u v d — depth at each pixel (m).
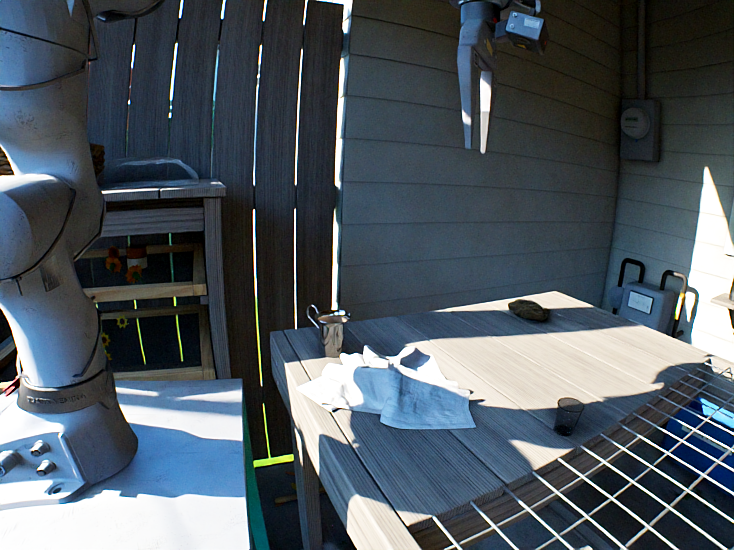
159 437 0.499
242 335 1.343
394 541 0.338
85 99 0.360
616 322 0.948
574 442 0.489
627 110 1.792
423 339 0.840
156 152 1.088
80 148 0.372
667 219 1.780
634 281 1.878
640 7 1.657
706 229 1.572
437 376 0.682
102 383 0.409
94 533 0.325
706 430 1.292
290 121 1.252
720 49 1.415
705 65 1.472
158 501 0.381
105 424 0.409
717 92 1.443
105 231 0.666
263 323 1.368
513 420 0.553
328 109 1.297
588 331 0.891
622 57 1.881
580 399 0.600
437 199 1.536
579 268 2.033
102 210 0.450
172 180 1.070
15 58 0.283
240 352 1.353
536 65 1.614
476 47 0.433
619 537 1.086
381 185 1.423
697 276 1.632
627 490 1.297
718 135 1.467
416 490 0.414
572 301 1.119
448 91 1.450
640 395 0.593
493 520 0.434
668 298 1.673
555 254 1.918
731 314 1.471
